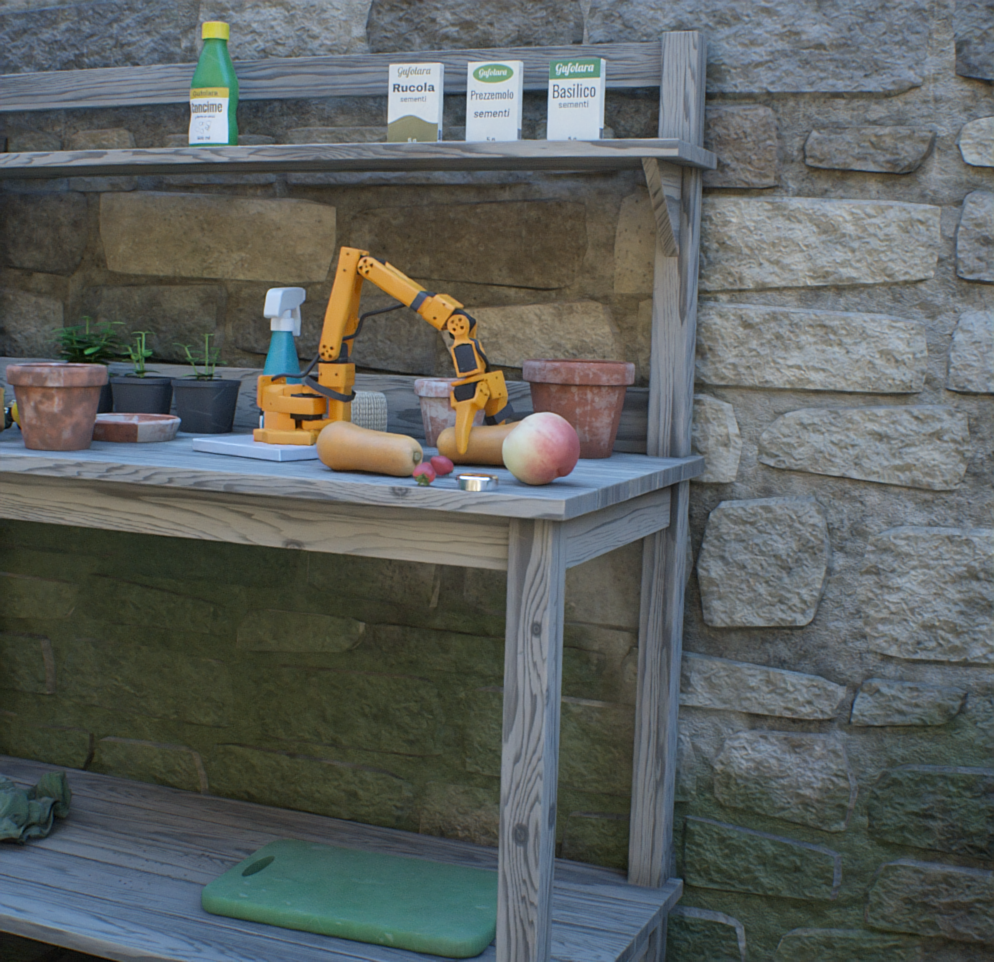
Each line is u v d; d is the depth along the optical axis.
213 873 2.156
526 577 1.653
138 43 2.442
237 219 2.400
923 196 1.991
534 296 2.223
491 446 1.872
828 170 2.037
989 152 1.944
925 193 1.990
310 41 2.318
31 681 2.649
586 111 2.022
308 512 1.776
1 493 1.957
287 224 2.364
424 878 2.091
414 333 2.293
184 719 2.536
